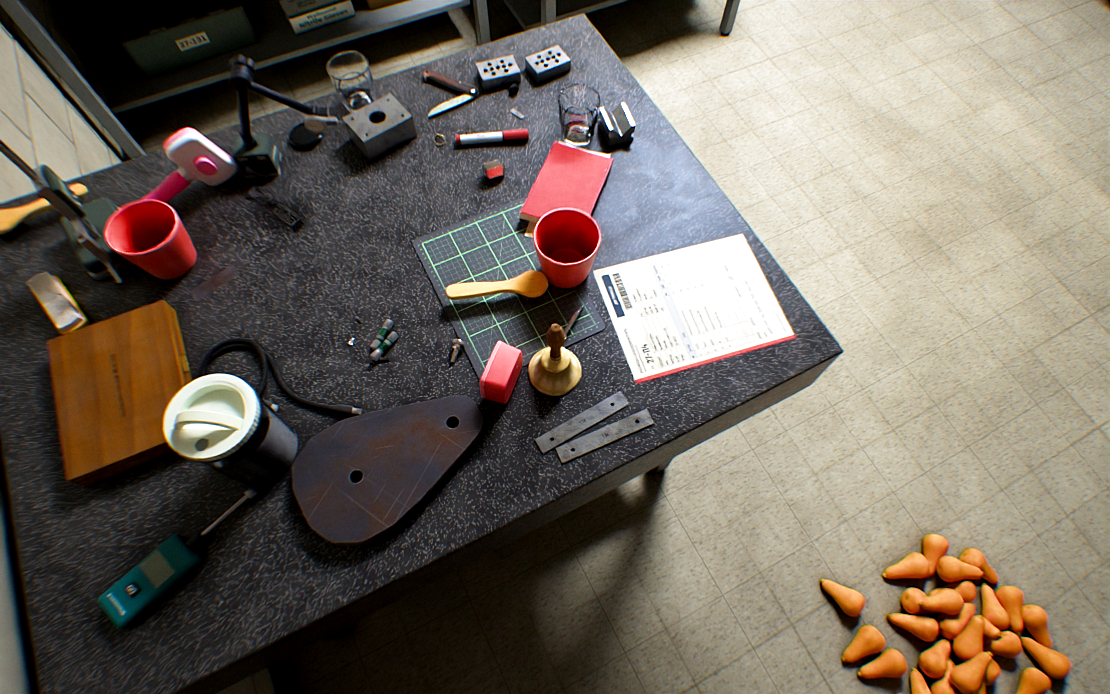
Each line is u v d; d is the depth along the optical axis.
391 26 2.357
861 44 2.682
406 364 0.983
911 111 2.521
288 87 2.440
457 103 1.213
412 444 0.902
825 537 1.779
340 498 0.865
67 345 0.935
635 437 0.947
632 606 1.682
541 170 1.128
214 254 1.055
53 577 0.829
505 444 0.934
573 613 1.669
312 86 2.447
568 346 1.007
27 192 1.375
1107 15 2.851
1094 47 2.748
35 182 0.886
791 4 2.777
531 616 1.661
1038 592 1.735
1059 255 2.241
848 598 1.656
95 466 0.859
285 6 2.253
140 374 0.920
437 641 1.626
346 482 0.875
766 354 1.015
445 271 1.055
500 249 1.078
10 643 0.802
